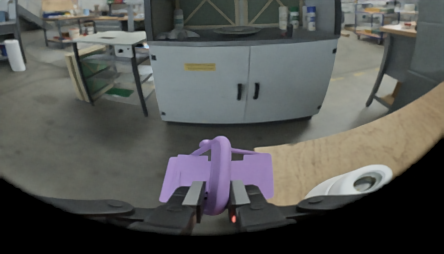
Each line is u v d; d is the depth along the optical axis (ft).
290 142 2.442
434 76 0.664
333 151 0.365
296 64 3.114
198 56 3.345
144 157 2.196
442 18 0.758
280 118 3.140
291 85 3.123
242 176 0.209
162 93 3.455
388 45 2.819
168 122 3.664
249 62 3.273
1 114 2.042
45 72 6.291
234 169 0.238
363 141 0.339
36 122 2.484
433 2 0.924
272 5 4.852
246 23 4.929
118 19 9.811
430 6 0.980
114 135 2.893
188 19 5.120
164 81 3.441
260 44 3.197
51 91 4.598
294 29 4.187
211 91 3.326
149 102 4.909
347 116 2.789
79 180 0.941
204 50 3.330
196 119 3.378
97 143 2.418
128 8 5.841
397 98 1.181
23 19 19.345
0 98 2.829
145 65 8.857
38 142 1.693
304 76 3.089
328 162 0.298
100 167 1.570
